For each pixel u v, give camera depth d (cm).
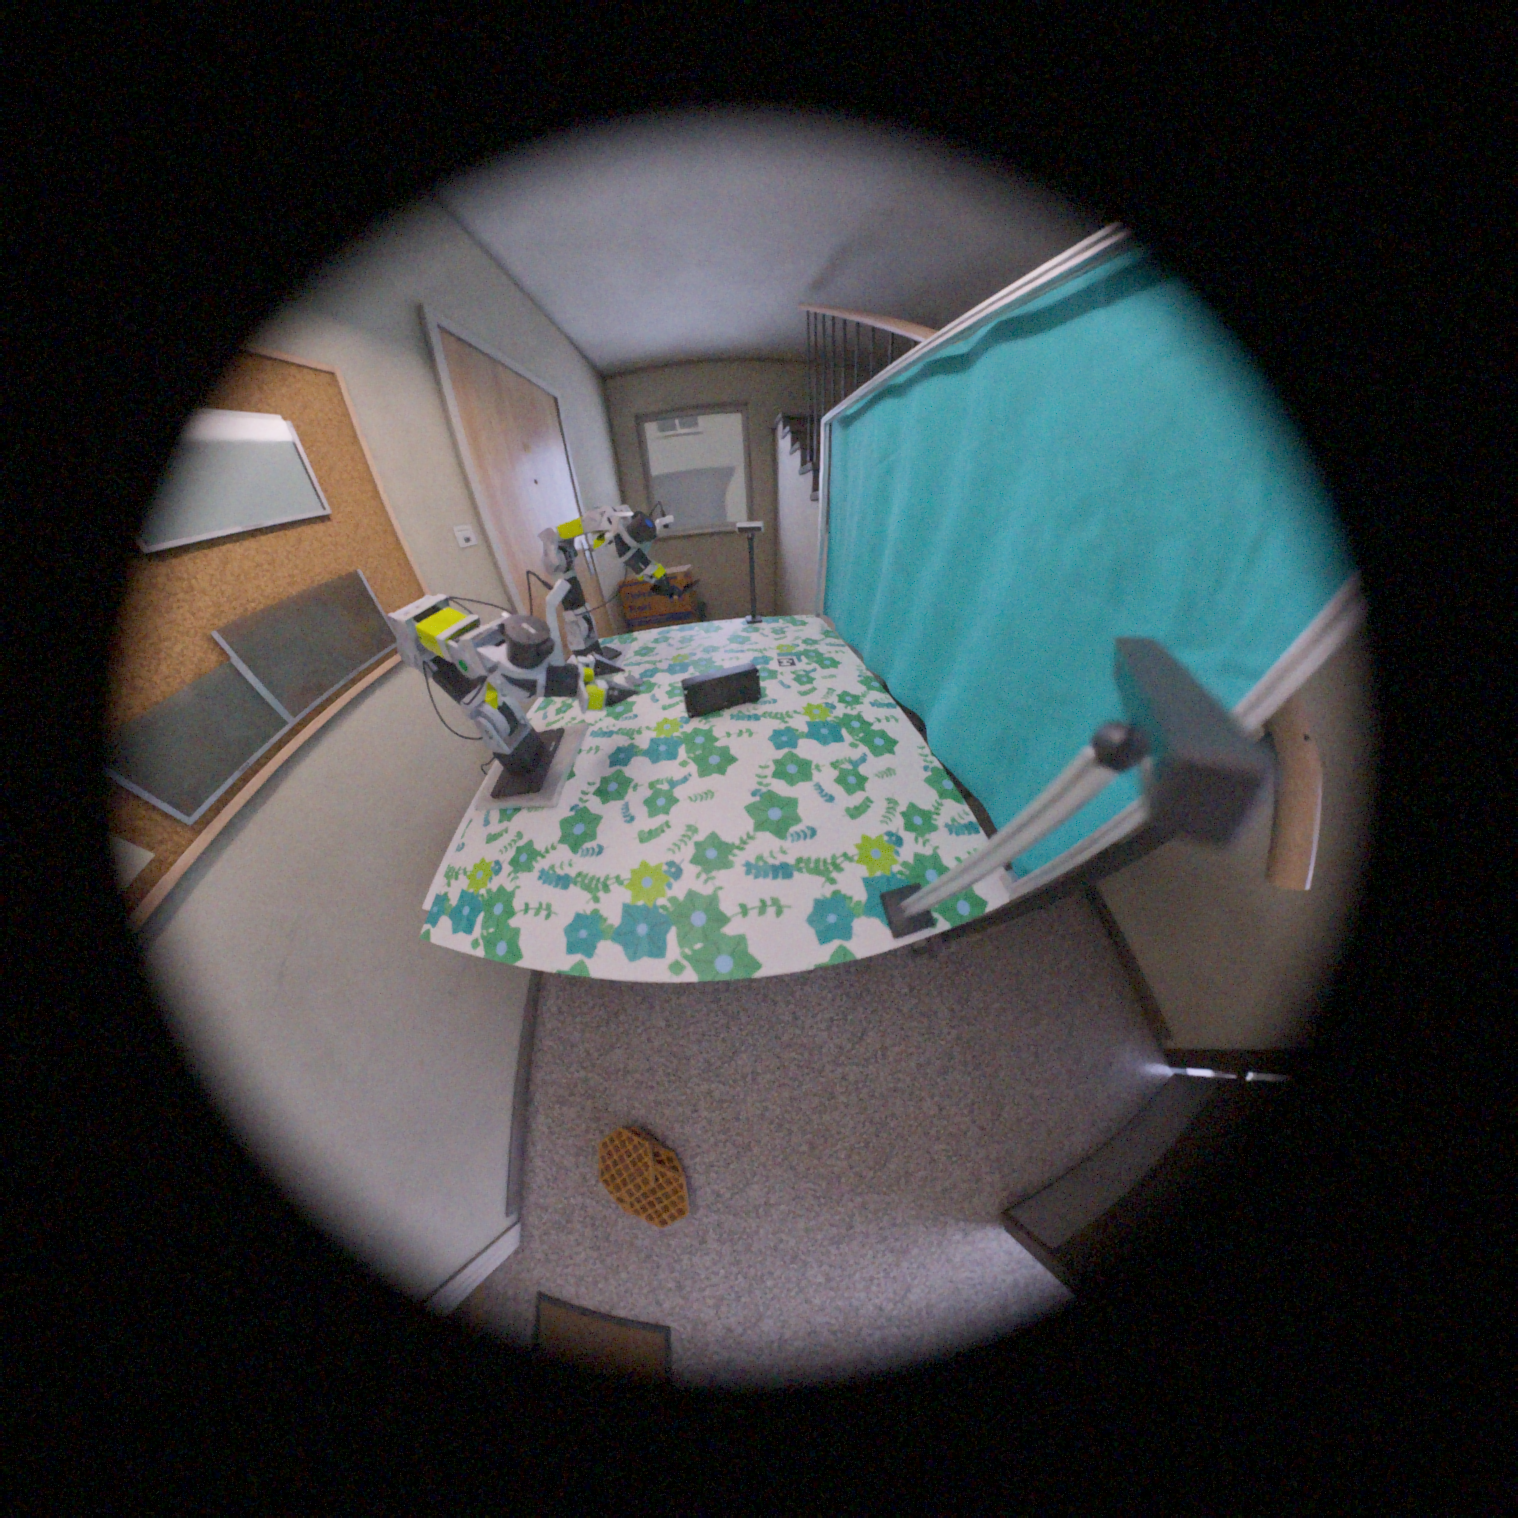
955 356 15.2
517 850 36.5
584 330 57.8
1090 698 18.6
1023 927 70.2
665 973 25.5
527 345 41.4
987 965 64.9
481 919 27.7
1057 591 18.9
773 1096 47.9
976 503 25.8
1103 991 41.3
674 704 62.2
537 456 74.7
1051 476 13.9
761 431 156.7
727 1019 65.9
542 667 30.3
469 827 39.2
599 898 31.9
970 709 36.7
